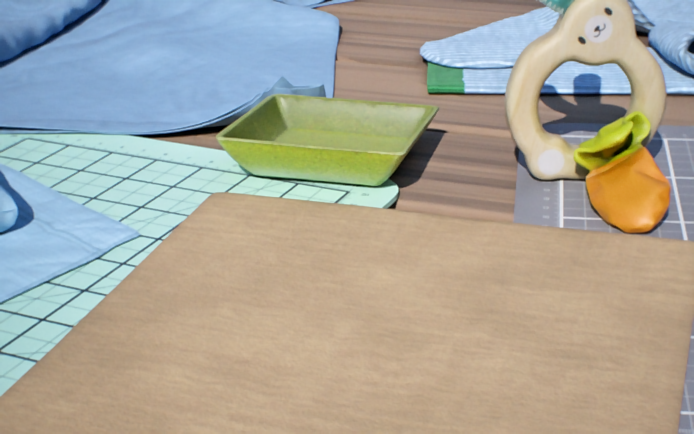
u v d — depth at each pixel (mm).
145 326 461
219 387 425
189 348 447
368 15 878
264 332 458
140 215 562
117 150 635
